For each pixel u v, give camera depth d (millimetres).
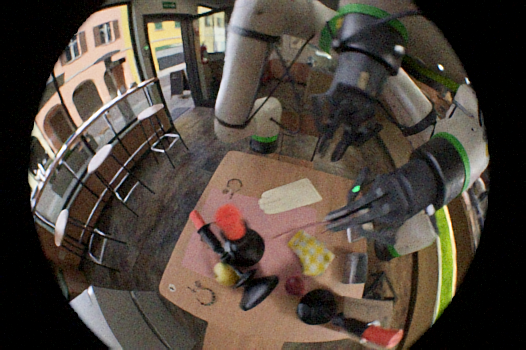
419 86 1823
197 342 416
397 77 127
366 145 2044
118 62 673
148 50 922
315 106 167
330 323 208
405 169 108
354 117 155
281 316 246
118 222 979
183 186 1377
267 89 3501
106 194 1025
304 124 891
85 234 614
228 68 237
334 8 1251
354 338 109
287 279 306
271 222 444
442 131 63
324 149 207
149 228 1027
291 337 192
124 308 227
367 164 1717
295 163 1035
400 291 533
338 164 1676
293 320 234
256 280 261
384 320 80
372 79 97
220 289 298
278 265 353
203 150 1749
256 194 516
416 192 86
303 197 494
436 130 92
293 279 290
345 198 509
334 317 154
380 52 65
